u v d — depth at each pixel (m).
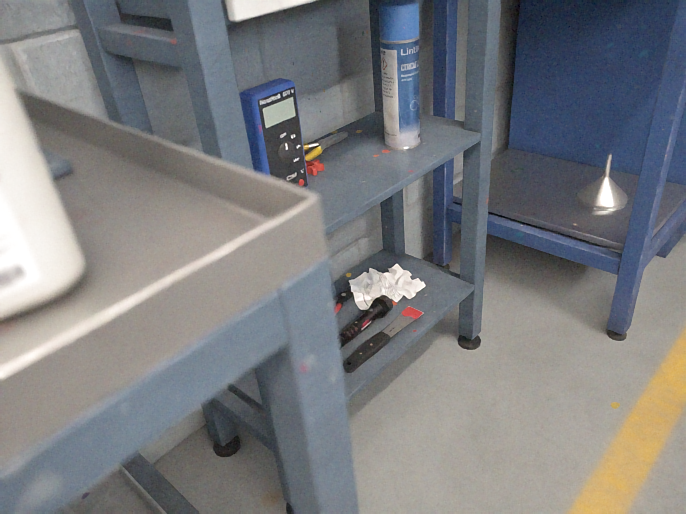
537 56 1.560
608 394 1.201
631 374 1.242
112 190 0.419
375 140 1.072
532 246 1.375
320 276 0.338
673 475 1.036
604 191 1.387
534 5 1.506
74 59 0.798
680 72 0.999
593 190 1.401
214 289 0.280
